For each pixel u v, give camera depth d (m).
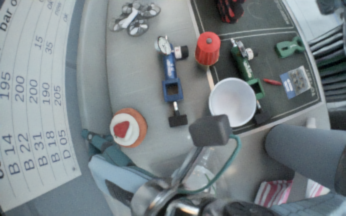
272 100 0.307
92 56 0.237
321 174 0.115
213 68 0.307
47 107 0.123
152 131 0.282
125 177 0.105
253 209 0.076
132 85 0.291
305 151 0.155
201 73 0.304
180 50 0.282
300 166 0.158
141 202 0.082
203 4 0.327
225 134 0.087
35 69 0.104
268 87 0.310
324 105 0.317
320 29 1.422
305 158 0.150
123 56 0.297
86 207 0.130
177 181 0.101
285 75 0.316
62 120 0.149
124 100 0.285
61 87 0.159
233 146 0.289
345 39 0.277
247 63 0.288
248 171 0.284
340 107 1.067
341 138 0.112
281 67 0.319
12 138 0.052
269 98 0.307
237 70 0.310
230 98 0.292
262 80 0.311
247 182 0.280
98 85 0.248
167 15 0.317
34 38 0.097
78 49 0.203
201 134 0.091
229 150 0.287
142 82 0.293
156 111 0.288
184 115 0.274
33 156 0.076
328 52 0.393
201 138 0.092
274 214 0.072
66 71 0.182
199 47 0.214
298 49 0.315
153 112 0.287
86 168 0.175
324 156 0.119
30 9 0.076
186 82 0.299
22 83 0.079
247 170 0.284
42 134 0.103
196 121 0.099
